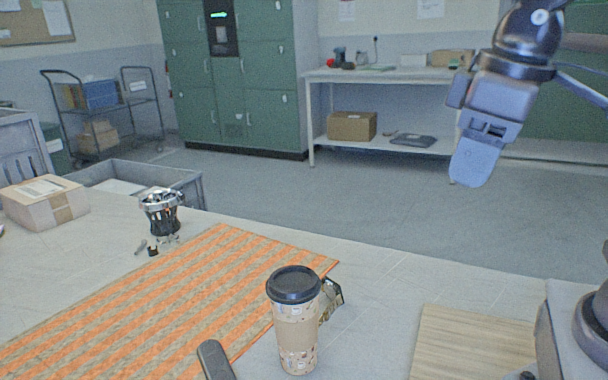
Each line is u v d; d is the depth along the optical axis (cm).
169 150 456.0
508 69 35.9
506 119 36.6
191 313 77.8
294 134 378.6
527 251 228.1
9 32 350.9
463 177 41.9
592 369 38.2
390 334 70.1
